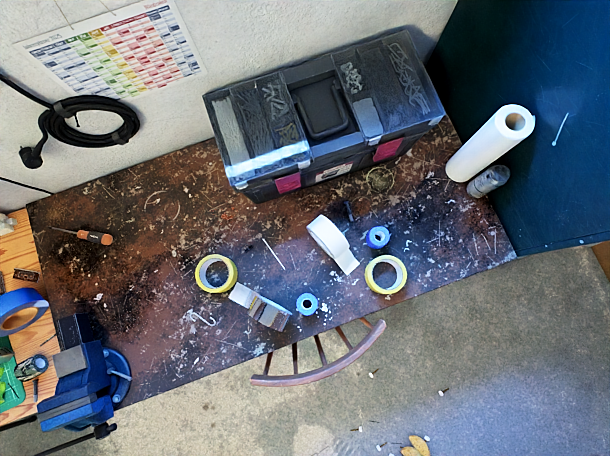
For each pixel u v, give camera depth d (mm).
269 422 1544
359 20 745
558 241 740
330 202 923
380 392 1552
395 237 902
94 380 783
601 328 1572
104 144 797
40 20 508
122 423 1560
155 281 900
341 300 879
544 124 663
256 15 637
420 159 937
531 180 750
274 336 868
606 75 520
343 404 1548
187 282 897
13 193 896
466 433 1514
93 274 908
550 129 654
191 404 1565
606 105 537
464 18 768
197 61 687
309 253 902
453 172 893
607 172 575
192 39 637
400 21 795
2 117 652
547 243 773
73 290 902
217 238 915
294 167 720
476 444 1505
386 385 1556
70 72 607
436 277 882
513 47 668
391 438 1519
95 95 672
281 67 800
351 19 733
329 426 1534
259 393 1565
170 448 1537
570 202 670
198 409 1561
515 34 652
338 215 917
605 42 505
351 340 1593
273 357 1590
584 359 1552
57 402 723
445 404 1536
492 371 1554
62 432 1560
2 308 797
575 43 548
